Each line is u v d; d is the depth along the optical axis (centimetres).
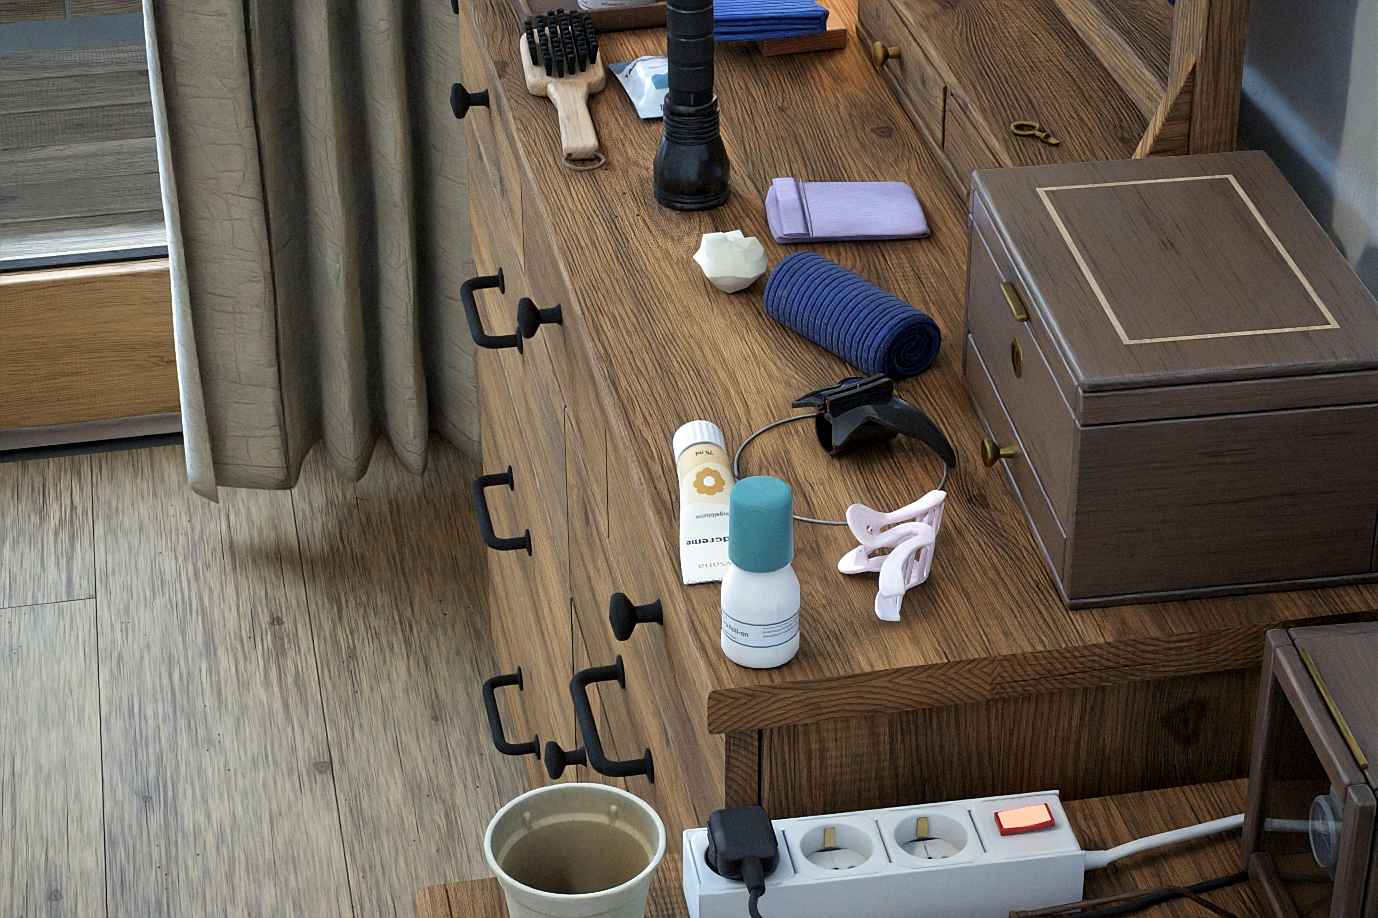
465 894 157.8
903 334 184.8
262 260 313.3
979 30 215.4
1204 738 166.7
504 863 150.1
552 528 234.7
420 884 276.5
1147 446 158.2
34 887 276.5
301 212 322.5
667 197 207.6
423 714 300.1
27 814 286.2
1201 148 185.9
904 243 203.0
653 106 221.3
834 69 229.3
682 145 205.7
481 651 309.8
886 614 161.5
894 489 174.7
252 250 312.5
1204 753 167.3
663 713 183.3
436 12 306.9
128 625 314.6
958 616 162.9
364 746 295.4
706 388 185.5
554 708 246.3
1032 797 158.1
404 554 326.4
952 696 160.5
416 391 325.2
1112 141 198.4
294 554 326.6
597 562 207.1
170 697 303.0
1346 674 147.5
